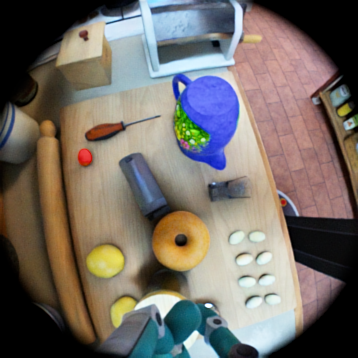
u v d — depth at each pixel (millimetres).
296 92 1375
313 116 1344
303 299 1123
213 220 299
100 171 308
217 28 273
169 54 357
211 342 84
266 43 1453
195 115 201
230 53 334
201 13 250
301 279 1147
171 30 264
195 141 232
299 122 1331
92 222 295
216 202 304
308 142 1306
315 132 1322
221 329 87
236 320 274
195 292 281
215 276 285
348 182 1265
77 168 309
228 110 197
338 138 1203
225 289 282
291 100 1361
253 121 350
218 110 197
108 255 264
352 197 1246
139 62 368
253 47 1438
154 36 266
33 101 351
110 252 268
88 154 293
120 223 296
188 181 309
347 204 1237
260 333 287
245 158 317
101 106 328
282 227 319
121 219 297
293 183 1254
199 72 366
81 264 283
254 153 319
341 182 1263
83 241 289
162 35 268
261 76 1388
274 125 1322
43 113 346
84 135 318
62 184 305
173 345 74
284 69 1410
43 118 344
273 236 297
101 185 305
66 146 314
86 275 281
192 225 258
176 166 312
